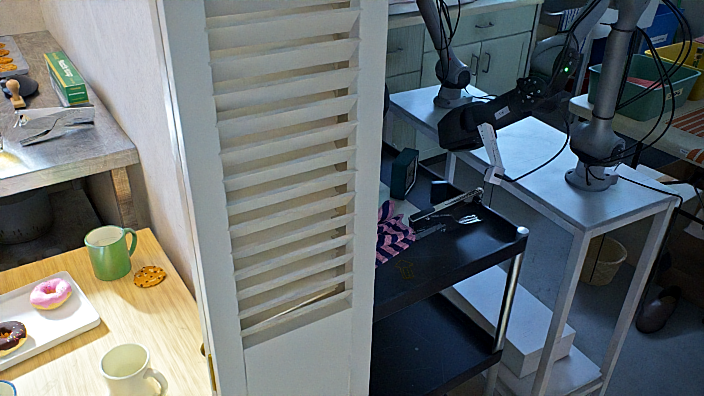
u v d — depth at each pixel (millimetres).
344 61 618
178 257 1386
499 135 1633
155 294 1234
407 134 2930
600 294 2354
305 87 568
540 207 1360
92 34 1513
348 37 607
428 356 1403
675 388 1950
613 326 2197
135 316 1176
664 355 2077
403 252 1199
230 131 548
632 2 1129
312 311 741
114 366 985
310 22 533
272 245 644
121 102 1441
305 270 675
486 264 1173
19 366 1059
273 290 712
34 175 1323
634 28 1186
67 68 1599
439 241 1235
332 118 651
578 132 1370
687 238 2259
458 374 1330
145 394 965
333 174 630
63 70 1585
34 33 2226
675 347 2111
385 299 1074
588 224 1256
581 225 1259
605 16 3424
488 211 1312
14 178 1301
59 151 1400
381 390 1313
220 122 530
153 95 1144
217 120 564
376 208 688
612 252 2450
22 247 2212
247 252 626
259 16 546
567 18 3121
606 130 1320
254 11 515
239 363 690
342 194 651
